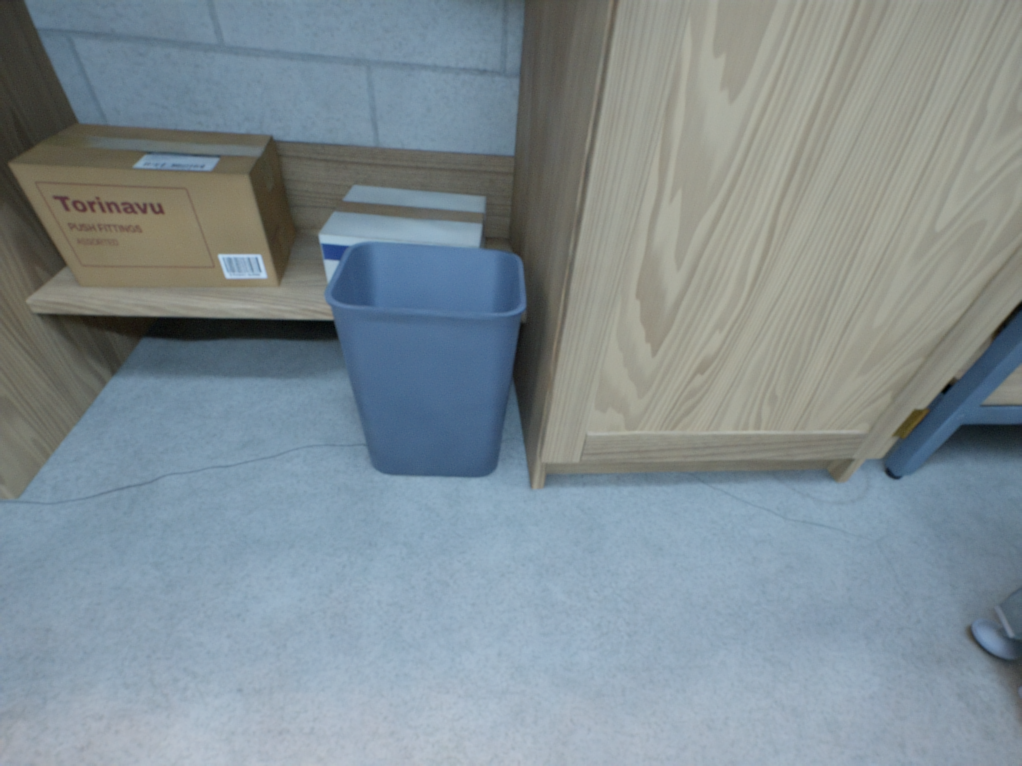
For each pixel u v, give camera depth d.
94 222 0.633
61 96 0.724
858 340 0.567
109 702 0.483
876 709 0.541
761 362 0.576
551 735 0.496
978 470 0.837
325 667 0.524
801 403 0.630
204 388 0.818
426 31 0.722
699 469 0.773
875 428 0.671
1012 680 0.578
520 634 0.568
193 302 0.685
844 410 0.647
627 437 0.637
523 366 0.779
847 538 0.708
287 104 0.767
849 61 0.376
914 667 0.579
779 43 0.364
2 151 0.626
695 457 0.677
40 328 0.677
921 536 0.722
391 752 0.474
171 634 0.534
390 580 0.602
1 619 0.530
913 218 0.469
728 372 0.582
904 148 0.424
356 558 0.619
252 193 0.640
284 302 0.704
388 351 0.557
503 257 0.640
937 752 0.516
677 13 0.342
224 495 0.669
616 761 0.484
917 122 0.411
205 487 0.676
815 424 0.661
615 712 0.516
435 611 0.579
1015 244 0.500
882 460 0.834
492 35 0.732
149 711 0.481
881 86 0.390
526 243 0.730
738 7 0.347
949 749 0.519
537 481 0.711
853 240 0.479
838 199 0.449
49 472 0.671
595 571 0.635
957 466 0.840
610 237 0.449
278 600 0.571
